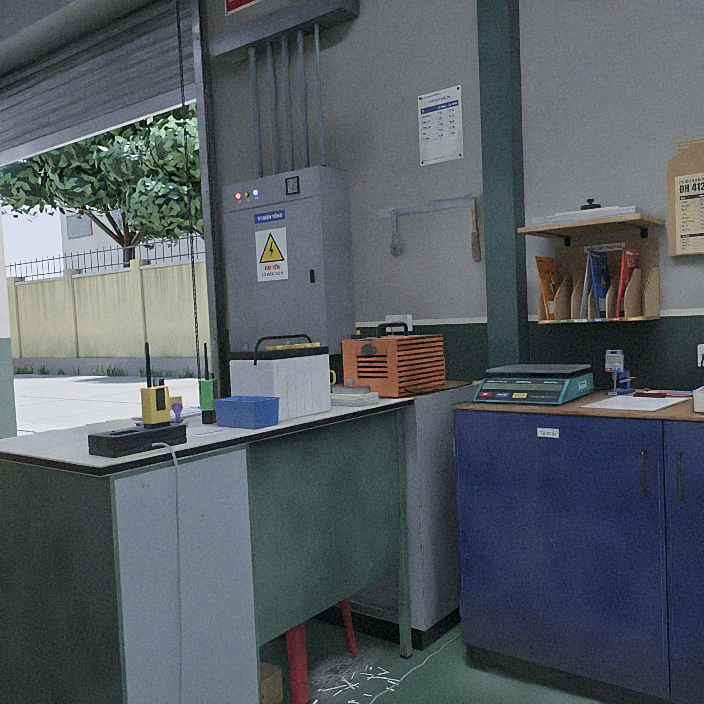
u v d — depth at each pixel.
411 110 3.081
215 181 3.821
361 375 2.471
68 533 1.580
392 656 2.452
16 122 4.960
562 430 2.094
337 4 3.122
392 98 3.136
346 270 3.293
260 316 3.423
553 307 2.630
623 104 2.546
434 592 2.508
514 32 2.722
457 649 2.483
